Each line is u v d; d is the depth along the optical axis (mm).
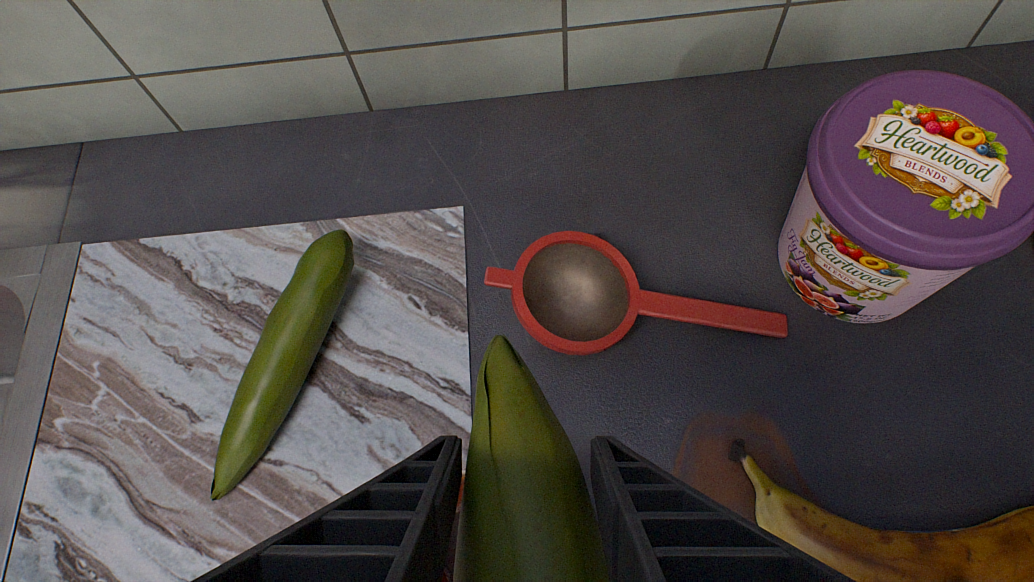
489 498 137
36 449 417
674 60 485
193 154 507
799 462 383
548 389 411
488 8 431
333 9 423
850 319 410
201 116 503
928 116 341
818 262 378
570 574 126
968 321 410
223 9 417
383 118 508
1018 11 466
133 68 455
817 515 348
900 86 350
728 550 95
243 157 502
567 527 132
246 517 390
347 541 107
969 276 422
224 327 442
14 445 418
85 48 437
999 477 372
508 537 130
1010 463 374
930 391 394
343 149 499
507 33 451
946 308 414
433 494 116
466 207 470
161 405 423
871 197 324
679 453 389
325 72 471
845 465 380
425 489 118
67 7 407
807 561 91
